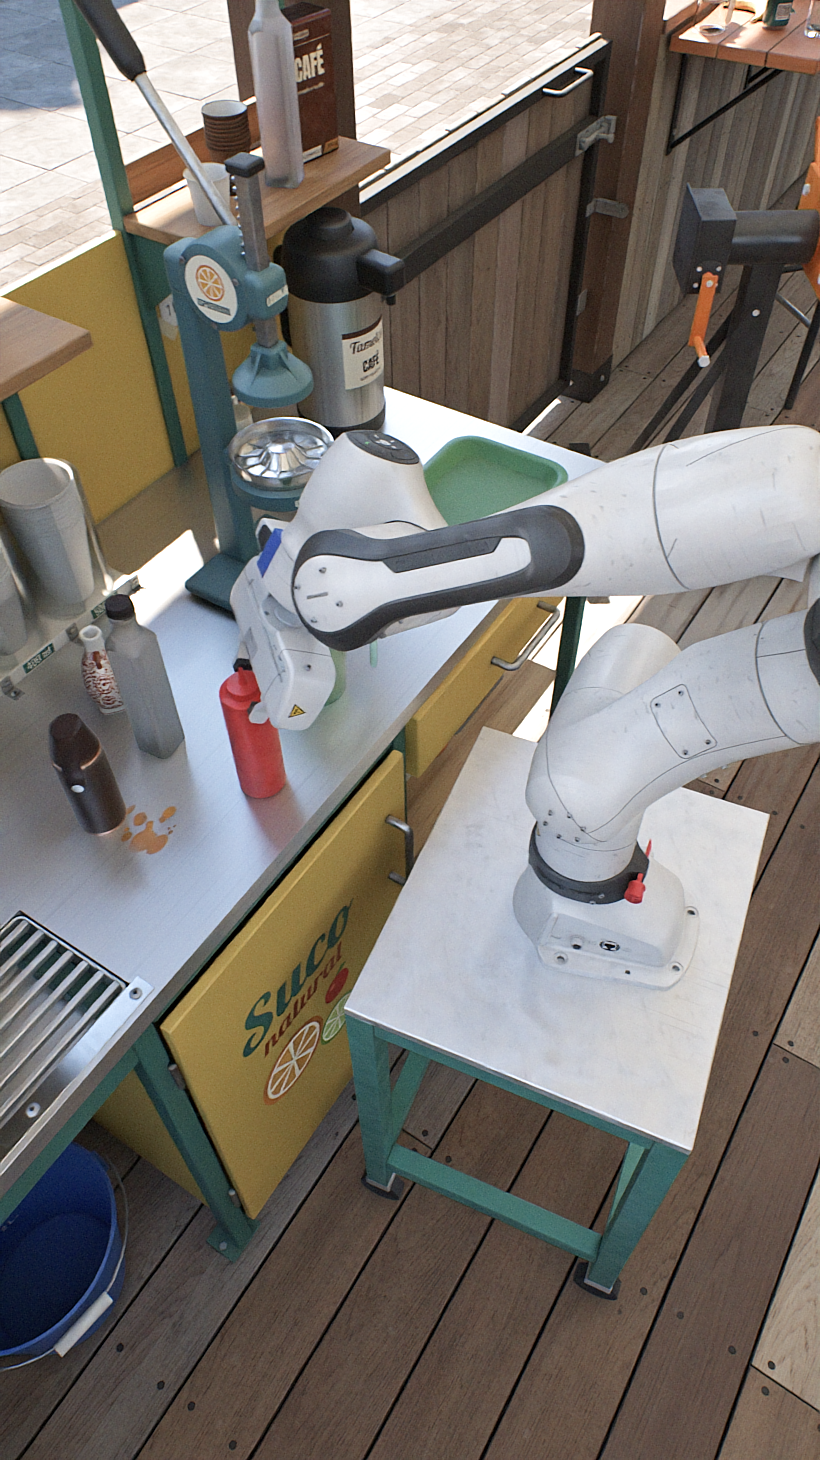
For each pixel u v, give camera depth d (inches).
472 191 90.56
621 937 44.82
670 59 107.81
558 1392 59.58
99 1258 64.26
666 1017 44.92
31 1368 60.70
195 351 46.04
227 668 51.28
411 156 80.65
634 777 34.88
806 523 26.24
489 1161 67.91
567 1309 62.29
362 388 61.83
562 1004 45.36
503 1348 60.99
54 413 53.06
